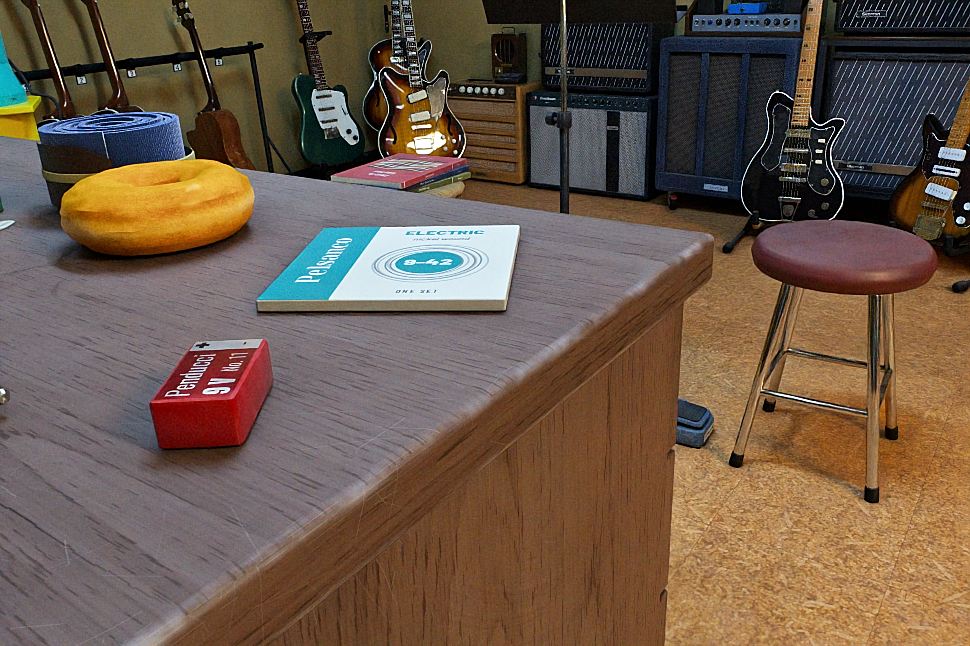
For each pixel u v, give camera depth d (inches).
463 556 11.91
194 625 7.45
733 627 50.20
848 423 71.60
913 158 114.72
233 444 9.89
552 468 13.75
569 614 15.57
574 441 14.26
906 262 56.02
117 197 16.46
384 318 13.55
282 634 9.02
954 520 58.74
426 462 9.98
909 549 56.08
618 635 18.07
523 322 13.15
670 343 17.22
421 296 13.71
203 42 136.21
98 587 7.73
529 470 13.09
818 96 118.62
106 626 7.25
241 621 7.92
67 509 8.92
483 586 12.58
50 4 115.15
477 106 155.36
